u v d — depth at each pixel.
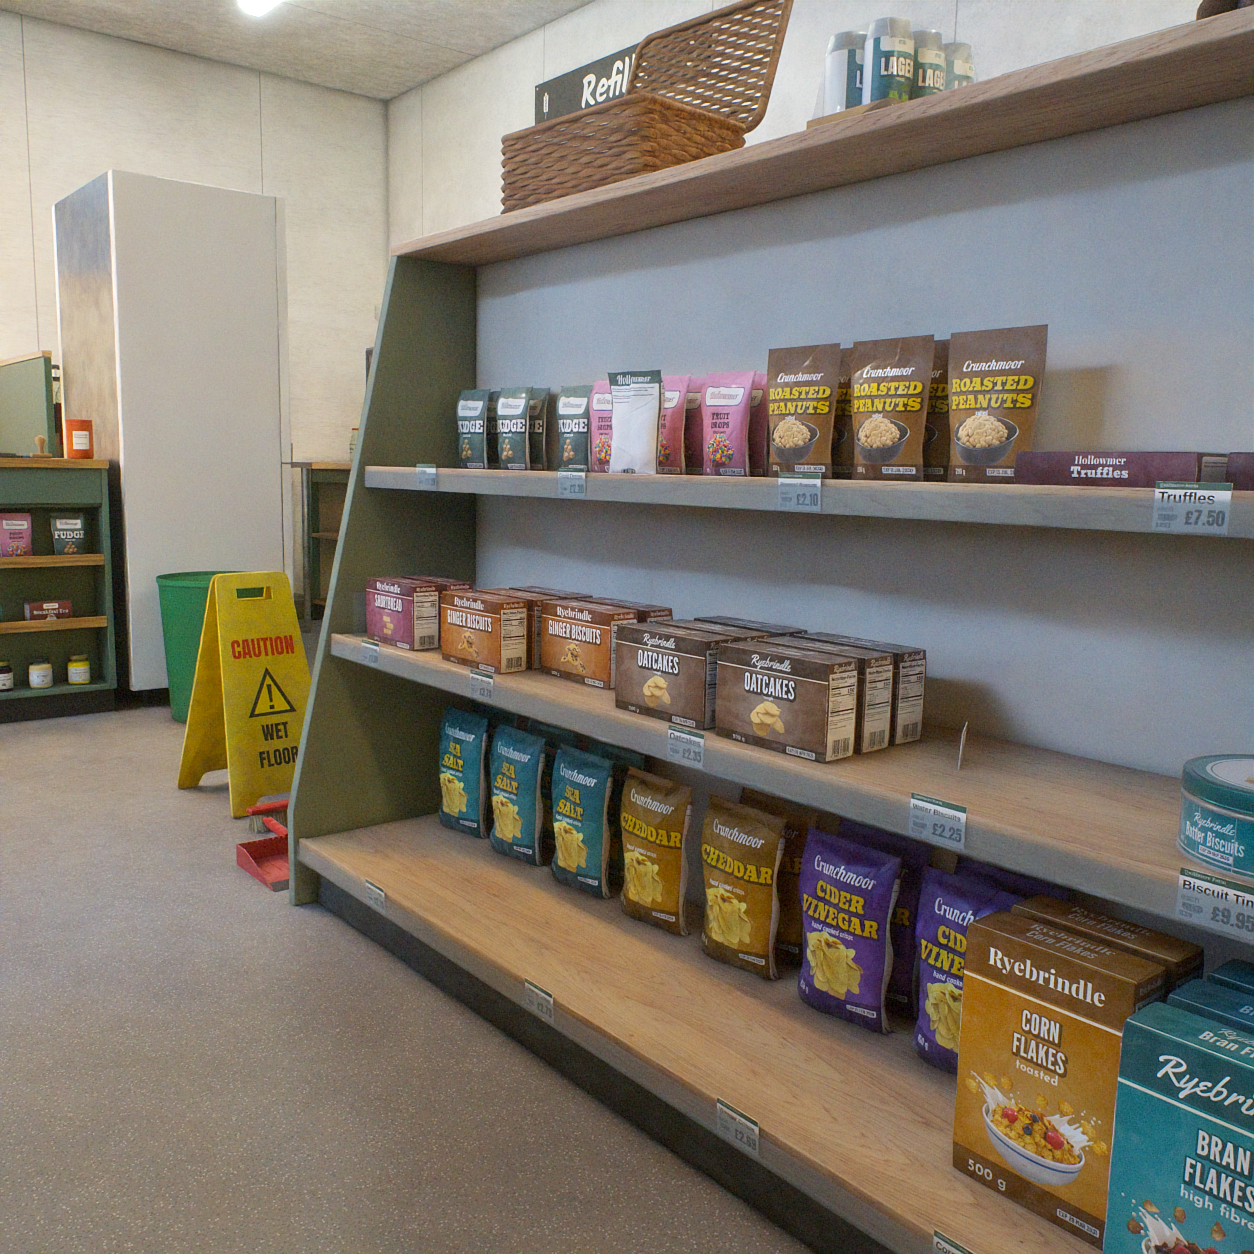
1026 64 3.544
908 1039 1.586
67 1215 1.399
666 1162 1.529
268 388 4.342
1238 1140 0.967
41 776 3.299
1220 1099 0.976
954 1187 1.260
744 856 1.756
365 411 2.353
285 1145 1.550
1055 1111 1.188
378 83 6.273
